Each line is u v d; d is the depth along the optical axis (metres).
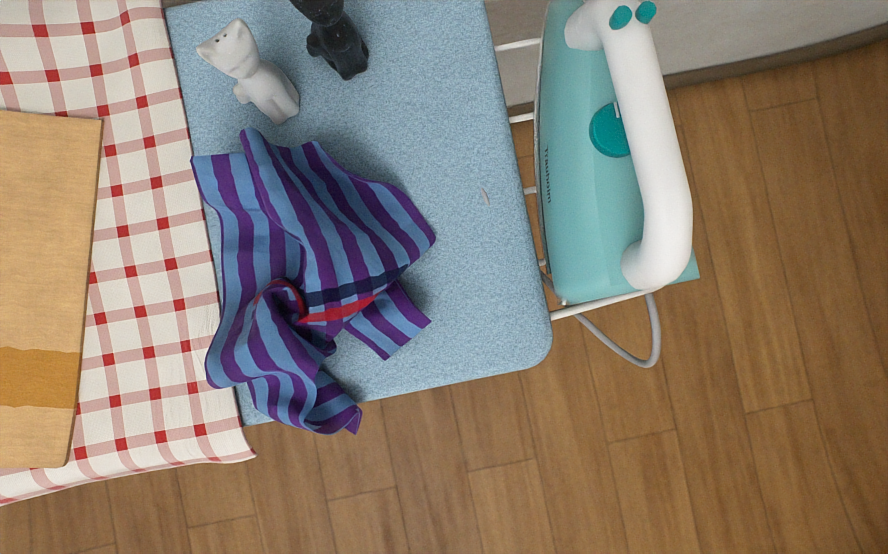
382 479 1.314
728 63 1.248
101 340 0.446
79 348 0.441
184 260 0.449
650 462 1.316
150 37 0.448
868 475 1.316
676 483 1.314
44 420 0.438
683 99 1.346
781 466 1.316
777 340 1.326
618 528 1.310
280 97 0.421
